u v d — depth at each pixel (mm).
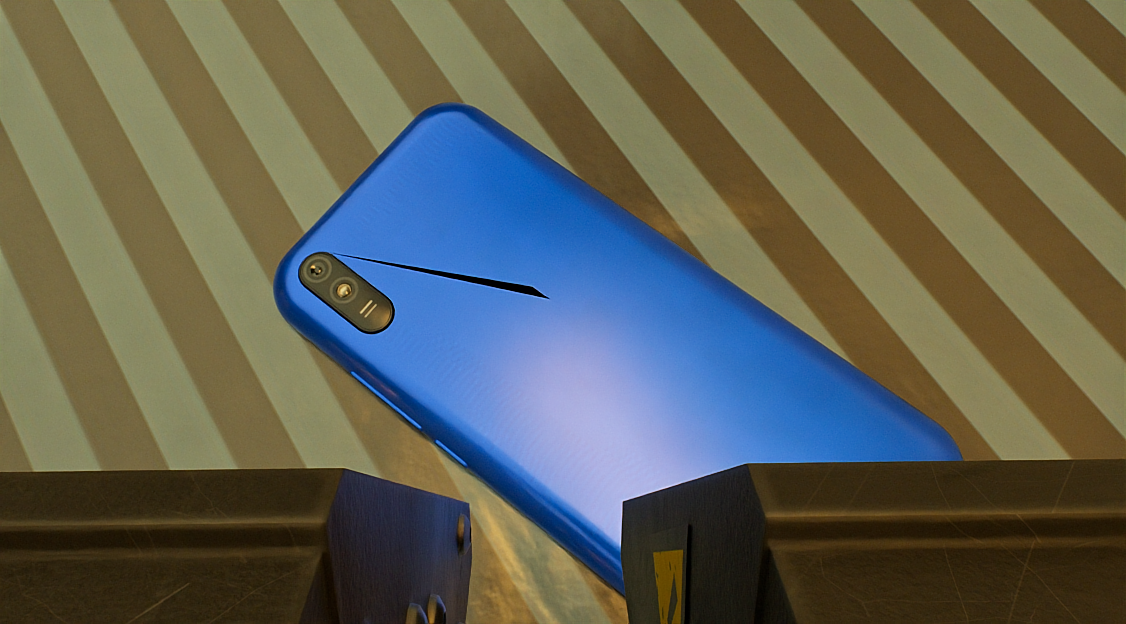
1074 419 211
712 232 230
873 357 218
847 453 200
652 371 208
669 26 253
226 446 213
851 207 232
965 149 237
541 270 218
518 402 206
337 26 256
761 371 208
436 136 232
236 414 216
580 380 208
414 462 211
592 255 219
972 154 237
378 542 63
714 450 201
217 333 224
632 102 245
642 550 110
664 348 210
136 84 250
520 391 207
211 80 250
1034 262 226
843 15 254
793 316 222
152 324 225
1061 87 244
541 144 241
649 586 103
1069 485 50
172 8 259
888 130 240
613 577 195
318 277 218
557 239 221
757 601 51
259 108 247
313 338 217
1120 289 222
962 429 211
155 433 215
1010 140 238
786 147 239
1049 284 223
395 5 258
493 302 215
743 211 232
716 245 229
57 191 239
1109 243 227
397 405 210
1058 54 247
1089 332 219
